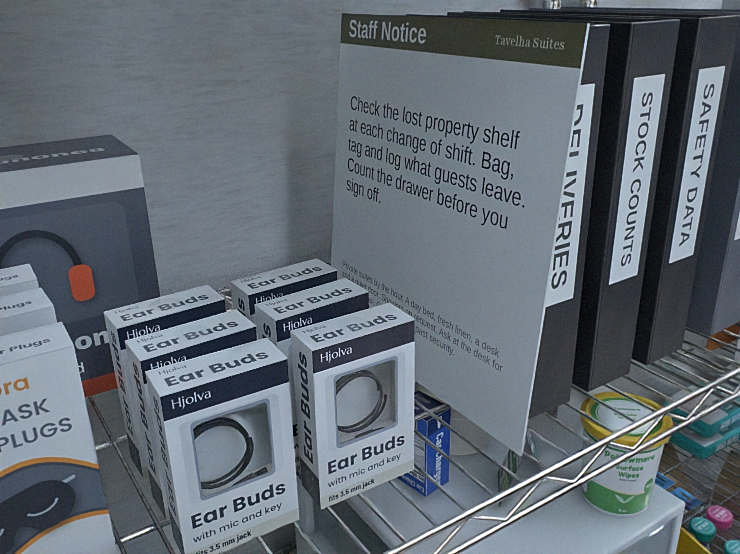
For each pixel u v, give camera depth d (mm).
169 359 419
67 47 651
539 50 442
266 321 467
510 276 492
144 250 581
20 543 350
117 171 549
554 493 513
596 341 570
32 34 632
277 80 777
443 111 528
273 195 820
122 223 564
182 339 431
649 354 622
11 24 620
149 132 717
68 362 334
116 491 827
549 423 810
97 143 595
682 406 1375
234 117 763
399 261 604
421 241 574
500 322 508
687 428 1377
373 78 599
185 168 750
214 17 717
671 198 565
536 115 452
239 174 787
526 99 457
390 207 604
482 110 493
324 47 797
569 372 561
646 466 640
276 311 466
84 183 538
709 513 1202
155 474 450
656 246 587
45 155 555
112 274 573
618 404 677
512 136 472
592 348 571
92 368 590
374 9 817
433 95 535
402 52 560
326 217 871
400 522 666
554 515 671
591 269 552
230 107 757
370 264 644
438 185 545
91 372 590
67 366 334
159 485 448
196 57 720
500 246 497
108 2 658
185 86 723
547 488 706
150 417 424
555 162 444
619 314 576
